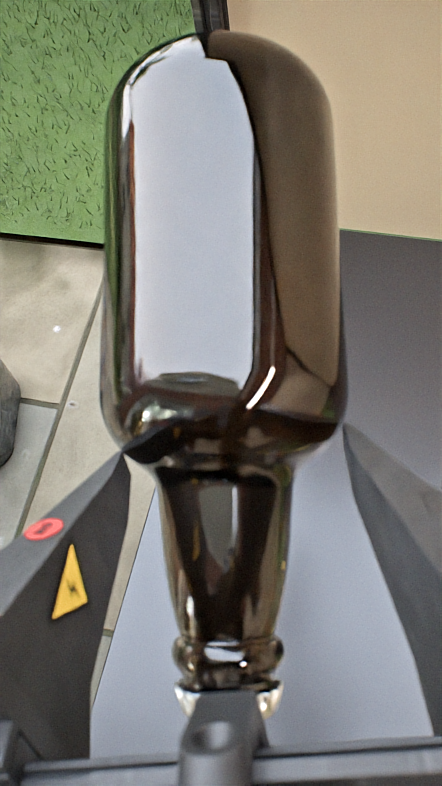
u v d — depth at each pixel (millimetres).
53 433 1477
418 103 484
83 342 1571
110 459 174
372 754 97
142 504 1377
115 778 101
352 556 502
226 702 107
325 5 432
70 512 148
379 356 571
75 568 142
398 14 426
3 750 111
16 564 130
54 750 130
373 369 567
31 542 137
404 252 614
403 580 132
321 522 516
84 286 1638
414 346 571
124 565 1327
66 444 1458
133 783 100
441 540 113
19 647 119
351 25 441
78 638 143
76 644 142
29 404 1517
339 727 454
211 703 108
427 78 463
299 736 455
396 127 509
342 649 475
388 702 457
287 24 452
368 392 558
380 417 547
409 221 602
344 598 490
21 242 1725
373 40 447
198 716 103
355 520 513
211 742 97
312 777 96
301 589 496
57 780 114
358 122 513
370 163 549
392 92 481
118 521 167
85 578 147
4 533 1388
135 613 504
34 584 125
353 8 430
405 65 458
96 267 1659
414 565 120
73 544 141
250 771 93
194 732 97
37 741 123
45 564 130
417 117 495
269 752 111
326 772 96
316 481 531
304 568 503
